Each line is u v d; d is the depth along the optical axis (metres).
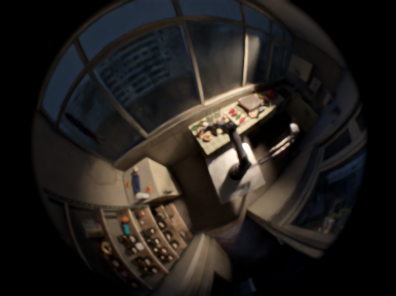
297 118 1.526
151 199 0.796
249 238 0.835
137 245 0.289
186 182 1.646
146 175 0.948
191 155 1.860
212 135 1.040
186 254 0.511
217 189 0.921
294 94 1.261
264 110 1.082
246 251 0.658
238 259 0.568
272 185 1.237
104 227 0.182
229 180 0.944
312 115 0.975
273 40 0.416
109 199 0.549
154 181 0.912
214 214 1.261
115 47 0.170
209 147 0.976
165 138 1.114
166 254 0.436
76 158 0.322
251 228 0.951
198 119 1.170
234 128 0.534
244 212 1.163
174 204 1.456
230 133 0.538
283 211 0.454
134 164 1.126
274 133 1.758
